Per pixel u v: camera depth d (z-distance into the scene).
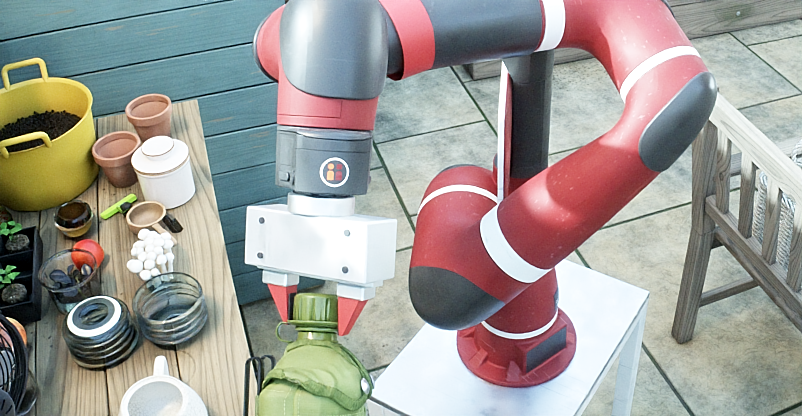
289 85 0.684
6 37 1.718
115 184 1.542
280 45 0.694
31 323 1.245
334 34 0.681
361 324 2.455
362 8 0.700
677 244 2.886
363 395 0.675
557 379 1.403
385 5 0.862
